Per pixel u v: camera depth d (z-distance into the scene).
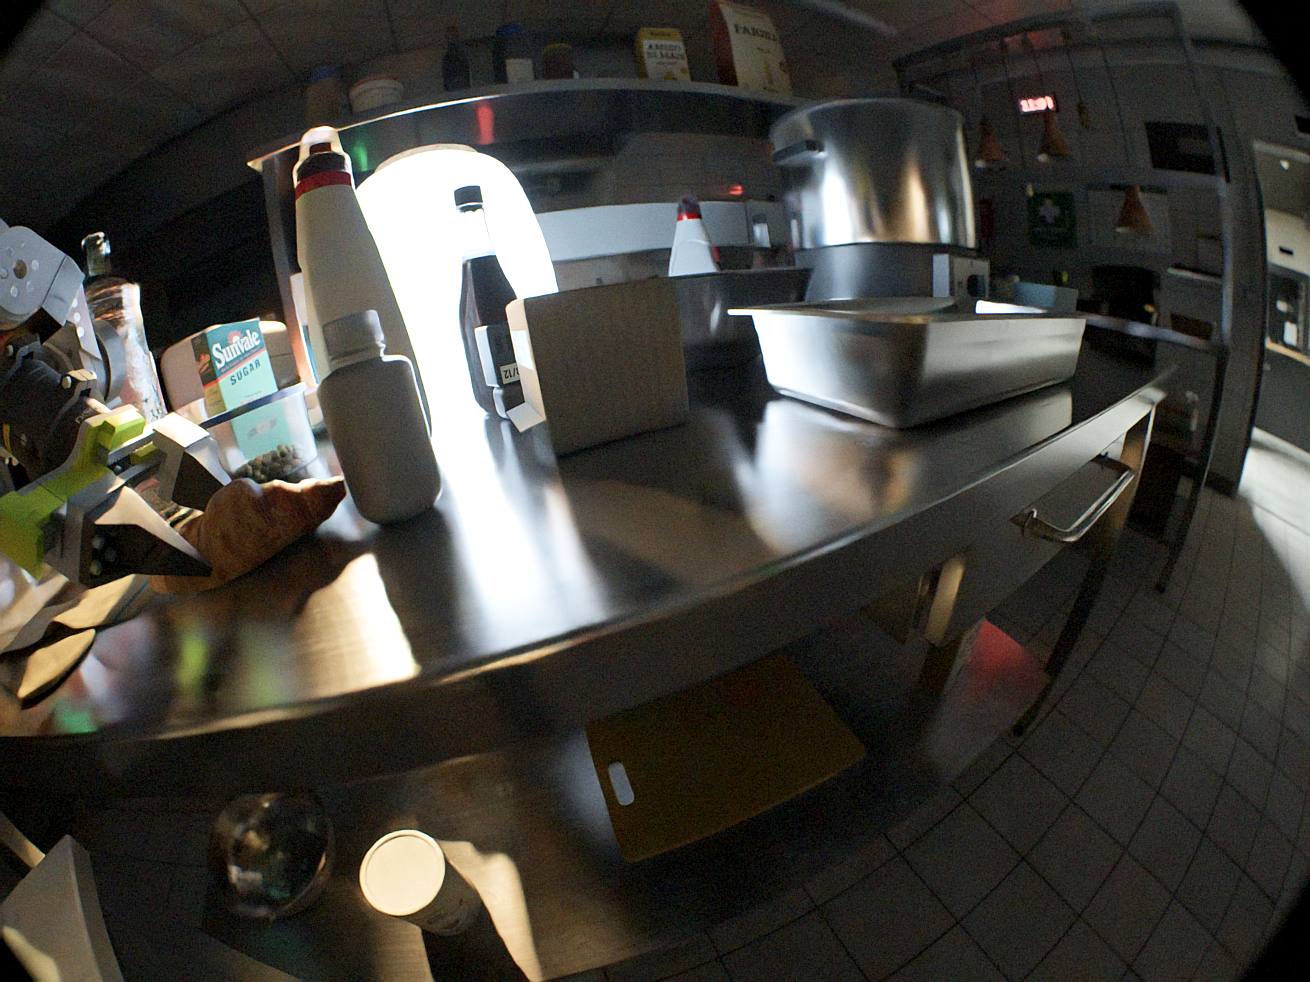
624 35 1.823
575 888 0.516
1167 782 0.414
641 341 0.248
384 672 0.108
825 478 0.181
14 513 0.057
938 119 0.413
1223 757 0.334
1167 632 0.754
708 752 0.711
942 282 0.518
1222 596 0.711
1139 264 1.370
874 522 0.145
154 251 1.589
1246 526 0.879
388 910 0.363
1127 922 0.227
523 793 0.683
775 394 0.318
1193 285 1.055
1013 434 0.195
